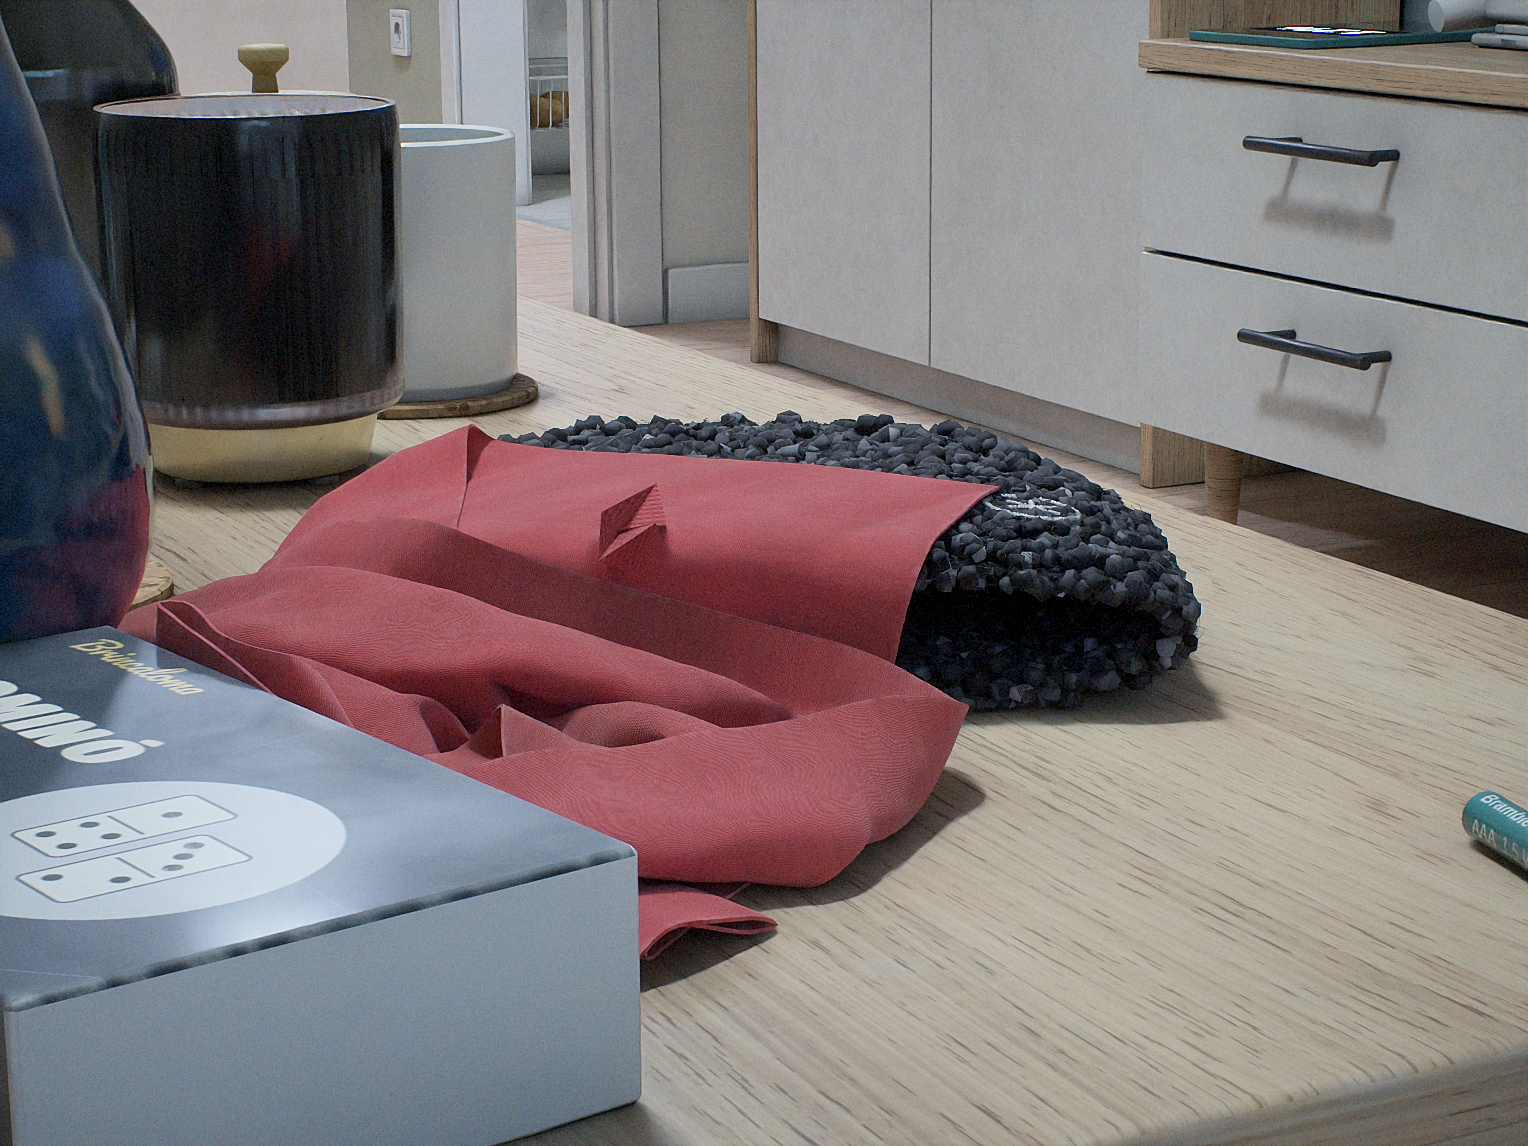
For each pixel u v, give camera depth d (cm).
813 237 364.8
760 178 375.6
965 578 72.0
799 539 72.2
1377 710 73.1
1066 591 72.2
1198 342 270.1
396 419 111.4
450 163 110.3
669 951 57.4
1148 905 59.7
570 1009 49.0
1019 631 76.8
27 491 62.8
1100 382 312.0
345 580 70.9
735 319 418.0
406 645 67.0
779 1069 51.8
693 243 415.0
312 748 54.8
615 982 49.5
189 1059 44.7
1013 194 323.0
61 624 64.5
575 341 128.9
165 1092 44.6
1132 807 65.8
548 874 48.3
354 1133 46.8
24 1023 42.9
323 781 52.8
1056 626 76.9
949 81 332.3
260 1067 45.5
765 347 382.0
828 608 71.7
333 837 49.8
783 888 60.8
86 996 43.5
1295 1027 53.5
